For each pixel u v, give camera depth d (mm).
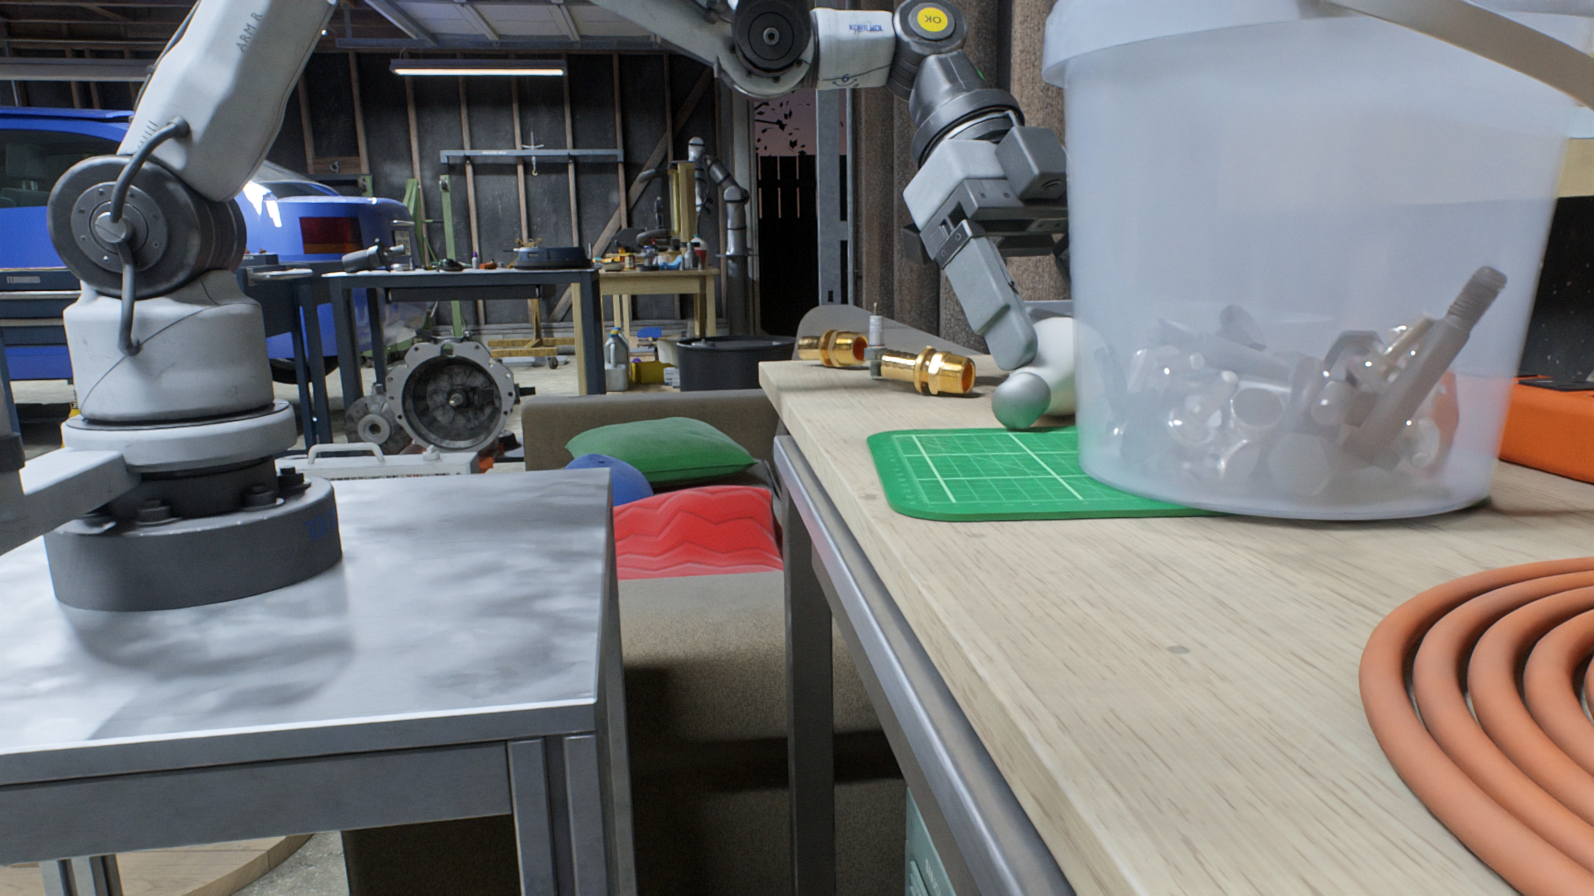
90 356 587
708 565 1633
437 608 588
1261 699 243
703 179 6705
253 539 608
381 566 665
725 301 9057
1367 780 206
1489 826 175
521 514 787
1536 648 250
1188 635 282
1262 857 182
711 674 1082
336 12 7589
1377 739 216
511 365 8162
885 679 340
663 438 2239
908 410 647
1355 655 267
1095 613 300
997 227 610
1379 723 216
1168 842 187
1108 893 186
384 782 463
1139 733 228
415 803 467
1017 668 263
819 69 635
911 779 425
